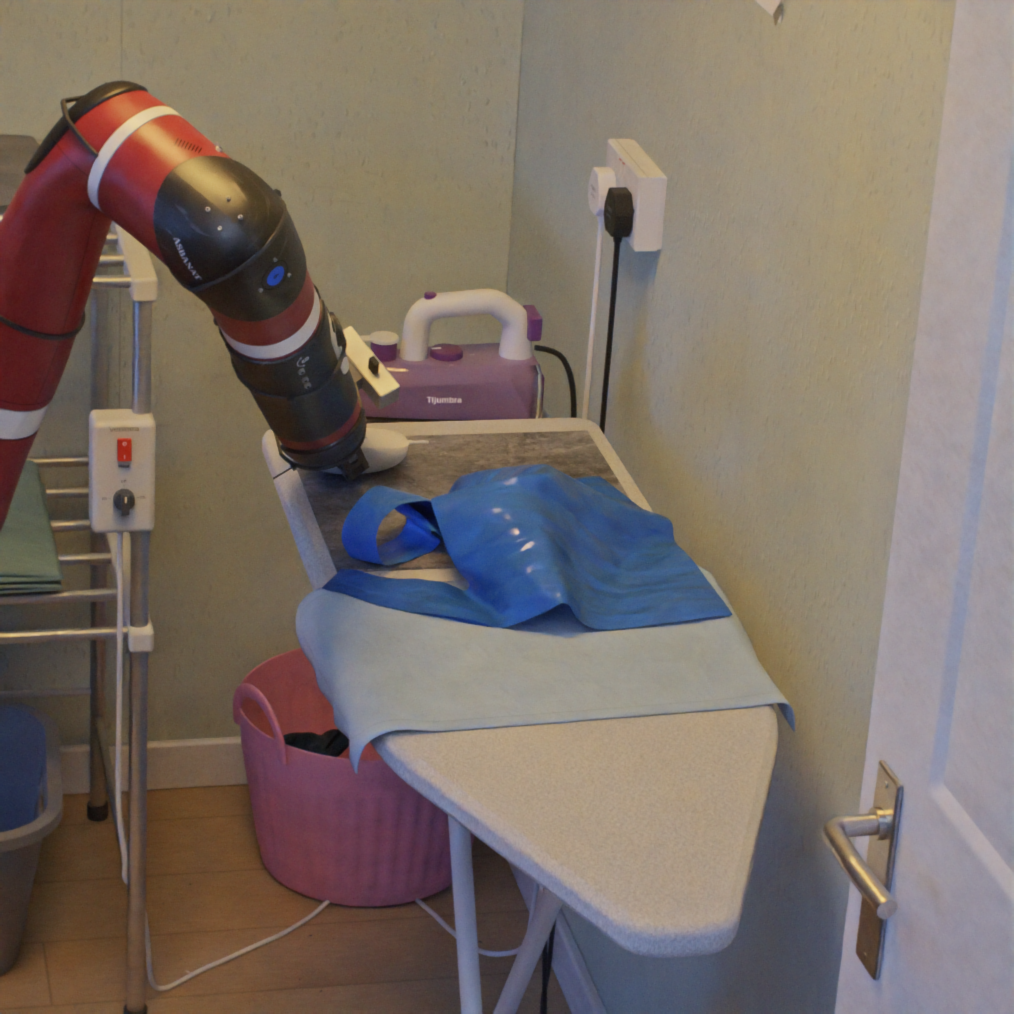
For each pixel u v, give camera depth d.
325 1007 3.780
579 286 3.690
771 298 2.937
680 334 3.257
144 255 3.384
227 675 4.234
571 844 2.453
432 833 3.968
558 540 2.871
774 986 3.004
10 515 3.726
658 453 3.361
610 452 3.234
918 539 2.186
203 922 3.949
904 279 2.571
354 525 2.912
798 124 2.837
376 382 3.013
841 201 2.724
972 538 2.104
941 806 2.170
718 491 3.136
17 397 2.571
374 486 3.105
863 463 2.689
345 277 4.027
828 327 2.771
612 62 3.499
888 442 2.624
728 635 2.820
